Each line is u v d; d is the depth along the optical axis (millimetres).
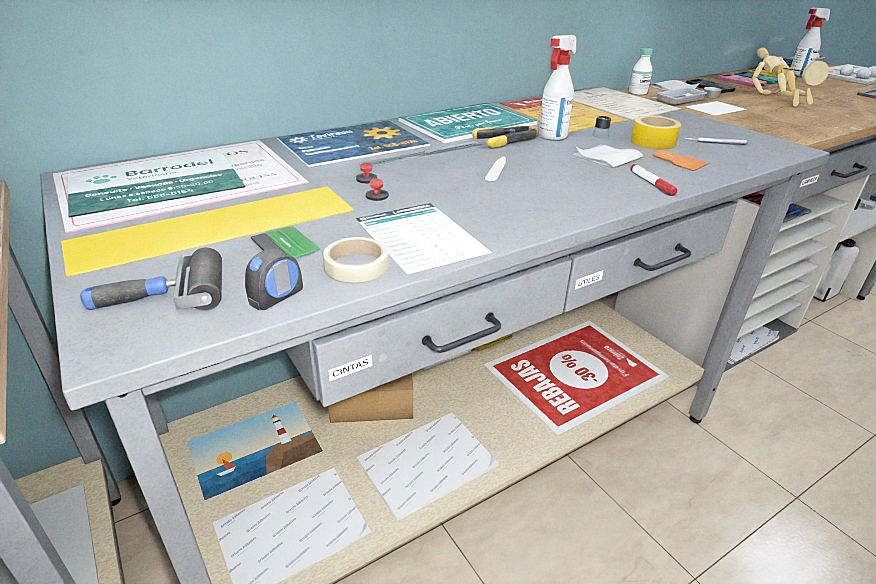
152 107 1183
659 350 1833
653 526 1492
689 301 1937
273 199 1031
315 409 1581
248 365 1628
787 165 1242
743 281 1524
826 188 1668
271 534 1249
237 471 1397
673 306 2001
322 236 918
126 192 1038
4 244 899
